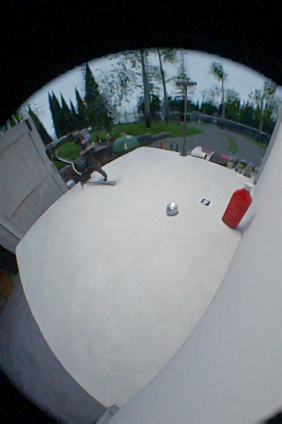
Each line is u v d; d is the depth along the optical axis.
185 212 0.622
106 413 0.165
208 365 0.142
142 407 0.148
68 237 0.590
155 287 0.455
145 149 1.129
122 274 0.483
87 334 0.367
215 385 0.090
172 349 0.346
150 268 0.491
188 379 0.149
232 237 0.542
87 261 0.516
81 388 0.674
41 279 0.474
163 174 0.815
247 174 1.008
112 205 0.679
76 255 0.533
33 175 0.939
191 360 0.207
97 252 0.536
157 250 0.527
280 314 0.087
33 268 0.506
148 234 0.567
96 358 0.322
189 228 0.574
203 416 0.052
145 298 0.437
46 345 0.887
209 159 1.090
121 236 0.570
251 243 0.336
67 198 0.782
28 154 0.711
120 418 0.134
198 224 0.583
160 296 0.438
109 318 0.402
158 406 0.122
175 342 0.357
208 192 0.701
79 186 0.846
